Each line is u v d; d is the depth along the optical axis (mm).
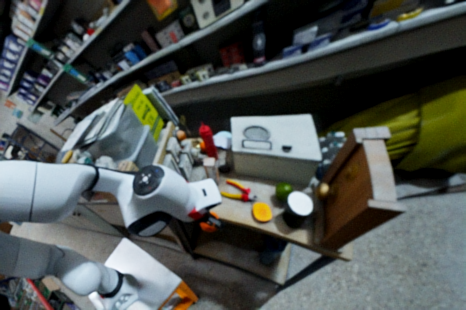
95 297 842
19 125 2264
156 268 627
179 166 493
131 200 300
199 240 936
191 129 1159
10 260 344
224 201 423
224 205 422
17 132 2611
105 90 1135
